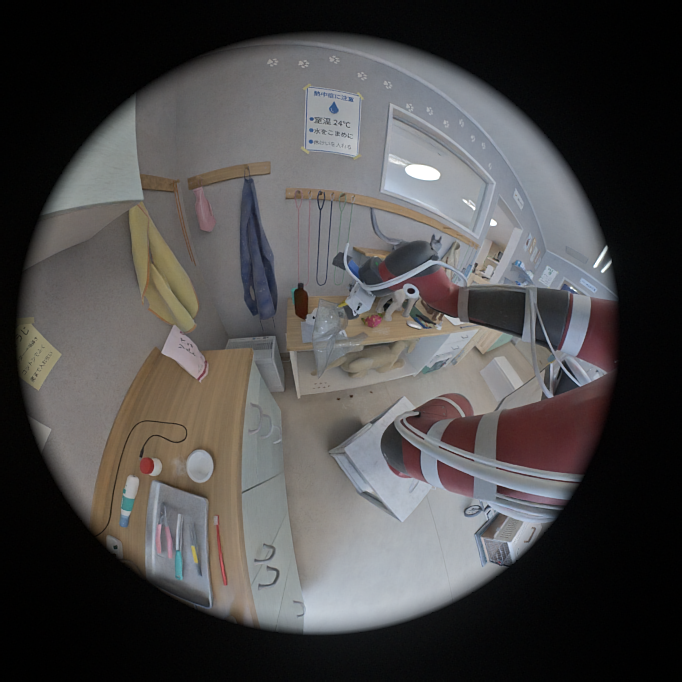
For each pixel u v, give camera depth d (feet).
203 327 2.626
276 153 1.307
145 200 0.722
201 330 2.546
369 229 2.484
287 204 1.992
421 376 4.437
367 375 4.233
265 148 1.206
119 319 0.773
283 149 1.274
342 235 2.538
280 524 1.054
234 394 1.163
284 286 3.156
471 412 0.666
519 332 0.343
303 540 1.239
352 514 1.691
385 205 2.087
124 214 0.529
